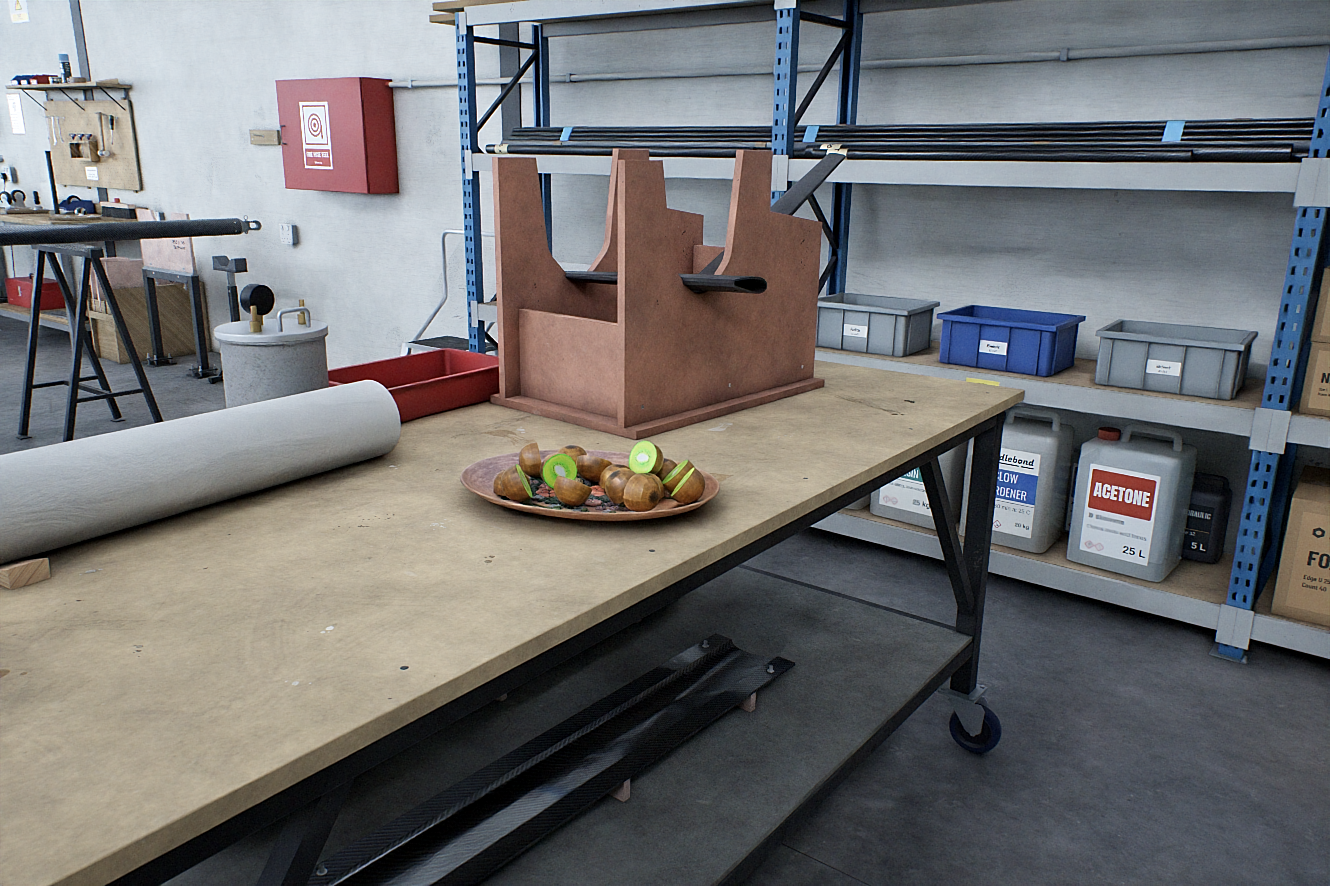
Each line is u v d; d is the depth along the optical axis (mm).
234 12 6423
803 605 2623
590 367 1993
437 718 1065
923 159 3358
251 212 6775
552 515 1434
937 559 3785
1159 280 3550
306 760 902
